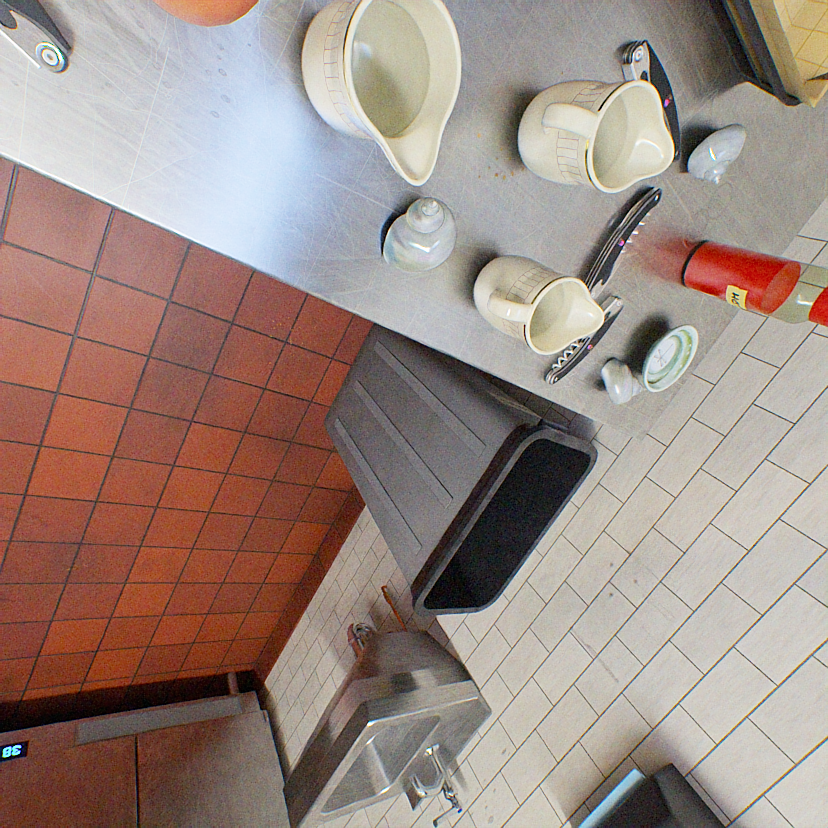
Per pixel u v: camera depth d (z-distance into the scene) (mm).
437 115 263
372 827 1415
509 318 365
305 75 270
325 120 287
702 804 824
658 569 975
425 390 1202
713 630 883
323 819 1146
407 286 407
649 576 985
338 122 271
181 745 1640
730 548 889
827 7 439
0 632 1444
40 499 1290
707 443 955
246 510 1644
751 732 815
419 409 1207
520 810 1088
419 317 430
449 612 1130
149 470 1396
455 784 1179
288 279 356
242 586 1826
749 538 871
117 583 1549
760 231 607
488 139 372
